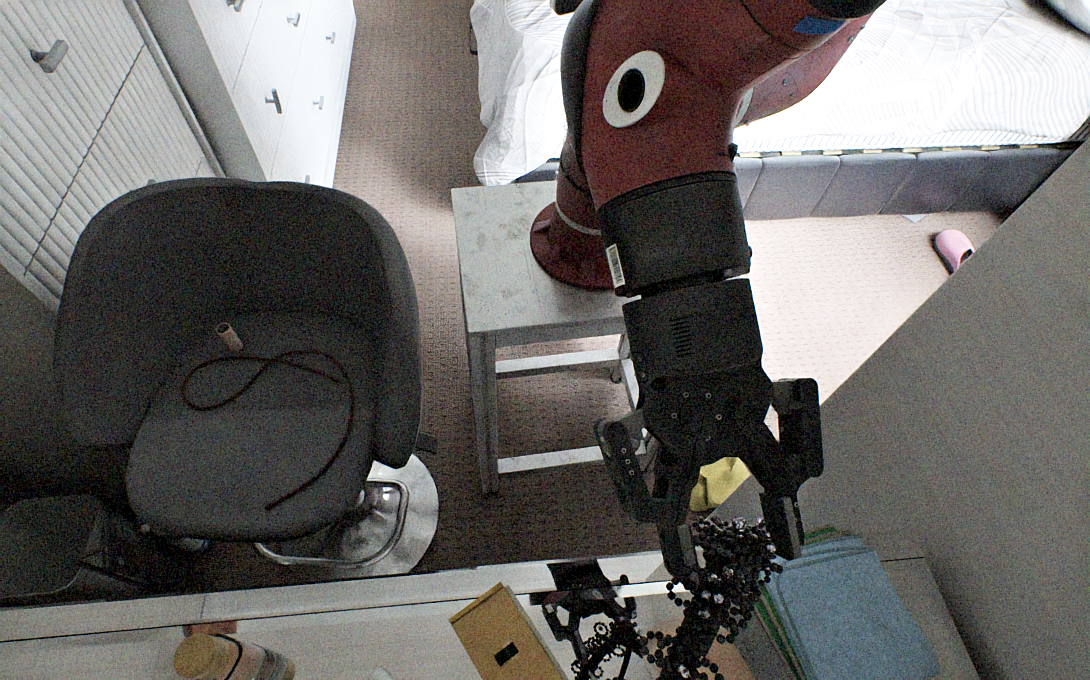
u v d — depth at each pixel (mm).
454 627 443
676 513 314
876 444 703
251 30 1334
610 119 299
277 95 1387
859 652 513
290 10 1641
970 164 1801
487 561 1352
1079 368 458
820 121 1633
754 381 330
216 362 872
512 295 869
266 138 1393
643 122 286
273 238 852
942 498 605
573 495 1449
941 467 604
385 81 2419
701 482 1469
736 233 305
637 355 326
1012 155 1798
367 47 2559
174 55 1086
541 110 1504
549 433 1542
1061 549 481
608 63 296
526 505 1430
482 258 909
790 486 329
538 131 1521
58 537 1246
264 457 790
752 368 333
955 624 597
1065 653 483
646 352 317
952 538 595
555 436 1538
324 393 849
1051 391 482
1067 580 478
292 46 1641
